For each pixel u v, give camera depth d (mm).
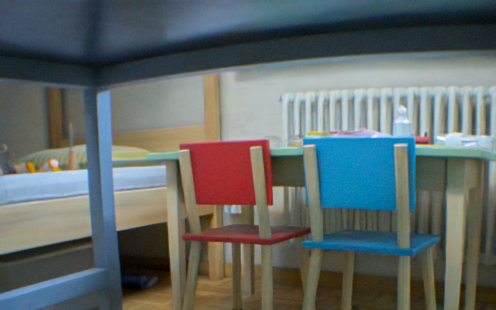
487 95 1529
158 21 772
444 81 1638
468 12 715
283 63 950
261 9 733
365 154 1110
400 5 702
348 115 1776
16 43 812
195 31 850
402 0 678
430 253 1320
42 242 1342
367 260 1919
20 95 2196
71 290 1145
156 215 1763
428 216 1781
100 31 801
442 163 1116
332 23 816
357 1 691
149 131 2133
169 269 2316
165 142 2111
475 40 785
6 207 1223
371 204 1144
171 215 1455
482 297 1755
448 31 799
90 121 1159
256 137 1988
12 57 910
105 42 881
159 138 2119
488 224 1604
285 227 1506
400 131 1411
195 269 1401
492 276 1734
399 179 1072
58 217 1382
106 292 1265
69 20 718
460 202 1111
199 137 2035
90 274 1194
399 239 1129
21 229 1274
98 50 939
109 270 1251
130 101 2203
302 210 1942
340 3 703
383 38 846
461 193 1105
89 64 1064
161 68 1044
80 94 2320
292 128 1875
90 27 770
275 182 1303
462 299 1788
